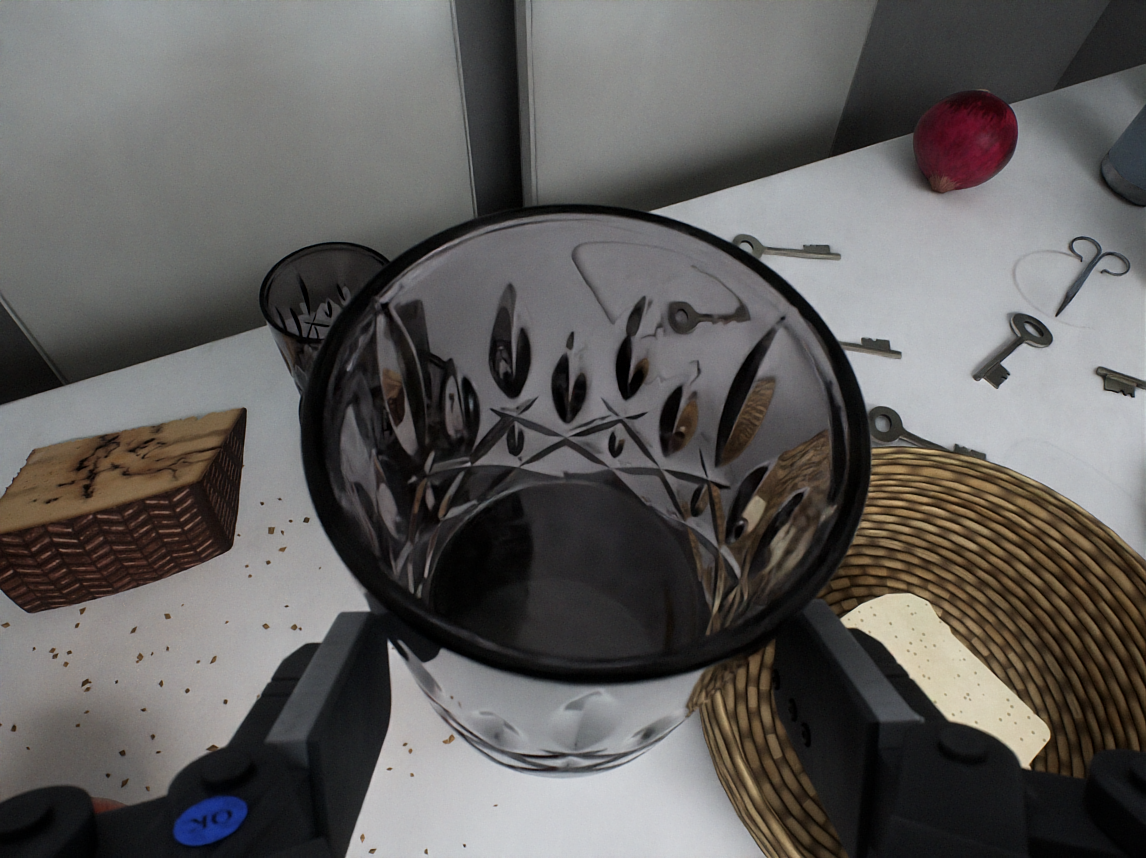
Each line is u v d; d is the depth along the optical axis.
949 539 0.454
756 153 1.016
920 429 0.529
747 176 1.040
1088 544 0.403
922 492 0.438
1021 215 0.669
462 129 0.806
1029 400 0.551
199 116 0.662
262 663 0.409
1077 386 0.562
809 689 0.115
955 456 0.412
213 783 0.080
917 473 0.423
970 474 0.420
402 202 0.823
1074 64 1.504
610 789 0.386
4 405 0.487
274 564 0.440
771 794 0.383
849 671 0.105
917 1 1.171
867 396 0.542
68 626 0.412
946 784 0.081
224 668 0.406
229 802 0.079
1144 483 0.517
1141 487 0.515
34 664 0.400
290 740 0.091
